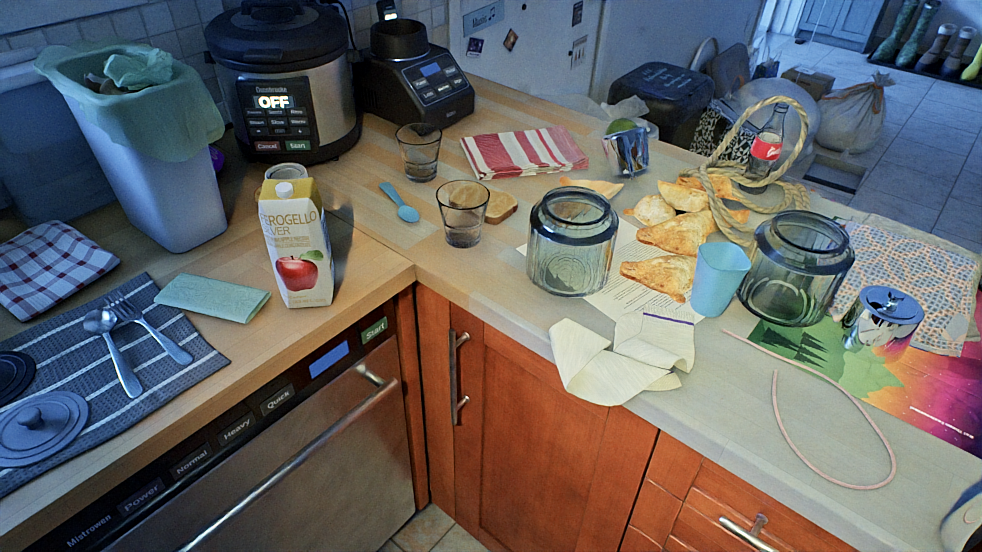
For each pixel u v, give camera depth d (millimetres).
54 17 999
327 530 1211
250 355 819
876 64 4162
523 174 1187
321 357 957
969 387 800
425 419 1354
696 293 876
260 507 1007
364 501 1278
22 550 694
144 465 729
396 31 1343
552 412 980
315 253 823
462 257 990
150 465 784
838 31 4331
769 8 4536
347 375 1035
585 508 1051
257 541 1043
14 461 682
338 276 948
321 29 1080
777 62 3627
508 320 886
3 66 912
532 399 1000
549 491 1116
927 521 657
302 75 1080
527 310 897
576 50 2313
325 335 883
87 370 791
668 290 923
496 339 970
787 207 1123
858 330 815
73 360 804
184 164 909
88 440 709
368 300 926
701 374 809
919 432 745
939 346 849
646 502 921
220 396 775
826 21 4354
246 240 1014
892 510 666
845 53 4326
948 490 686
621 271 957
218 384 780
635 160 1131
